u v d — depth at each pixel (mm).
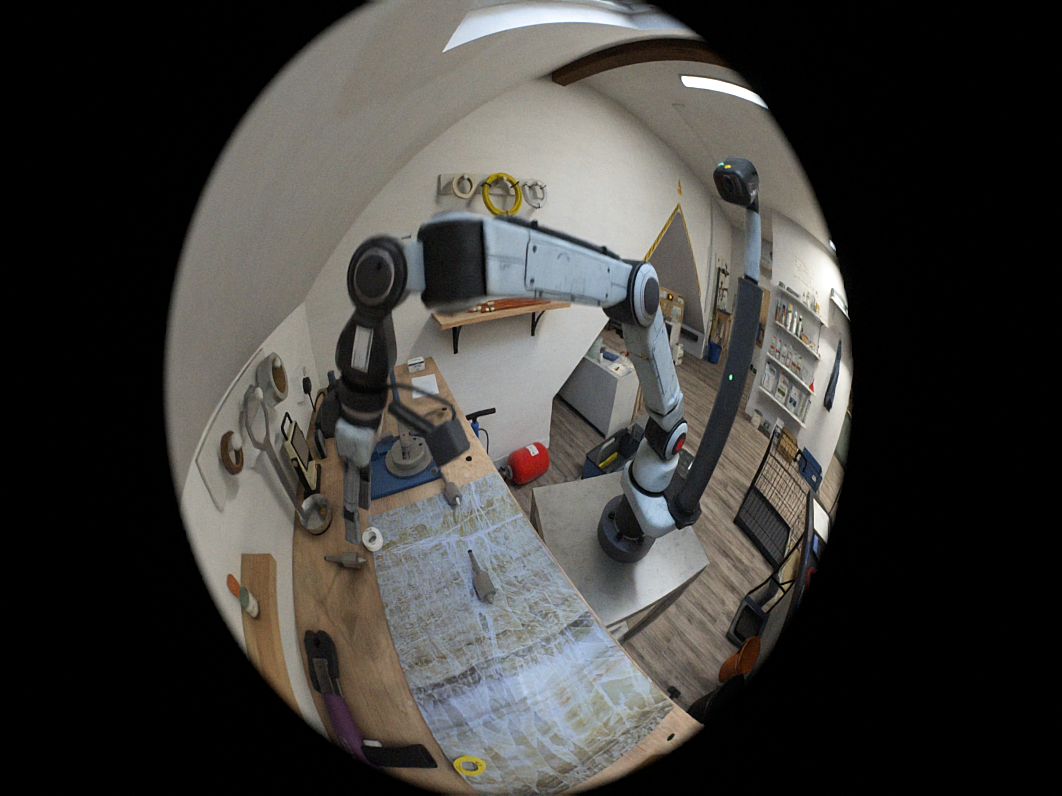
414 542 479
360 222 876
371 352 164
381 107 217
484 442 1680
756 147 491
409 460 625
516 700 226
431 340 1267
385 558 434
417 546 472
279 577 259
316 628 246
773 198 888
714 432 316
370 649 264
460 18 98
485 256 165
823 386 803
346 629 279
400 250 148
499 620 356
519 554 472
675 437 394
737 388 269
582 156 1252
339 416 180
